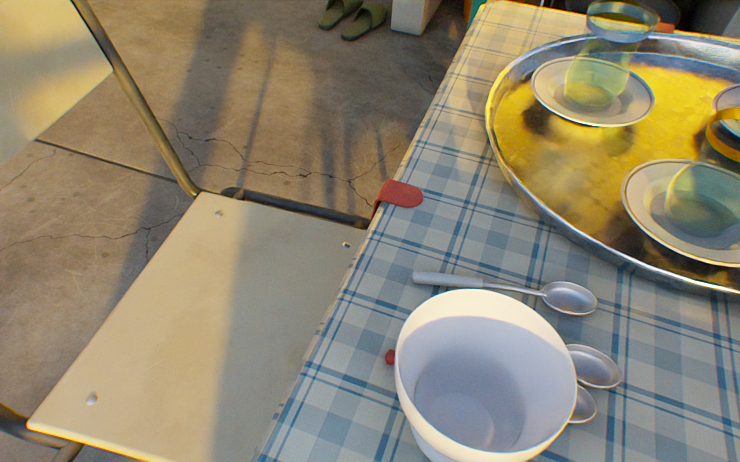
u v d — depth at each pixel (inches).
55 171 59.74
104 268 51.51
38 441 24.54
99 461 40.34
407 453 12.47
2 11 23.27
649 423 13.25
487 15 26.33
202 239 31.38
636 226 17.33
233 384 25.65
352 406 13.13
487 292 11.48
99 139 63.59
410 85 73.84
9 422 24.25
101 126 65.14
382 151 64.53
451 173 18.81
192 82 71.94
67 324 47.50
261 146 64.15
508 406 12.39
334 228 32.37
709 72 23.33
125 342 26.89
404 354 11.19
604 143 20.03
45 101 24.89
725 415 13.52
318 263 30.56
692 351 14.60
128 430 24.14
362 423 12.87
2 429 24.26
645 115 20.11
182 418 24.54
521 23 25.92
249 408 24.93
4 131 23.33
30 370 44.72
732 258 15.81
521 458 9.55
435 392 12.91
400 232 16.89
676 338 14.84
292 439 12.57
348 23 84.04
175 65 74.31
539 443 9.91
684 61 23.86
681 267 16.31
